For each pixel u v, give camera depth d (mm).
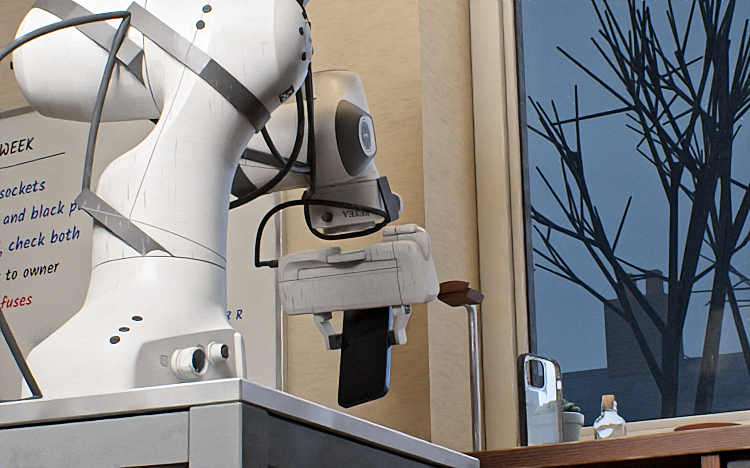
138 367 1270
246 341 2639
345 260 2003
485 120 2744
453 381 2556
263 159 1900
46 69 1428
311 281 2044
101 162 2856
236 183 1921
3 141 2972
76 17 1366
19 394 2832
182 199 1379
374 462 1294
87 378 1264
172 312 1331
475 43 2784
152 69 1413
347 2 2702
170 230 1369
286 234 2661
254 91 1412
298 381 2593
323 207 1994
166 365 1298
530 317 2664
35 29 1330
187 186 1384
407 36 2634
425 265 1980
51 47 1425
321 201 1982
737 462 1766
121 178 1385
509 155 2728
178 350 1309
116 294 1350
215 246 1394
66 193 2878
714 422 2262
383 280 1997
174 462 1116
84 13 1425
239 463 1095
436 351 2520
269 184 1496
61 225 2868
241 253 2680
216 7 1409
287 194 2677
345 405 2005
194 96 1392
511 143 2731
